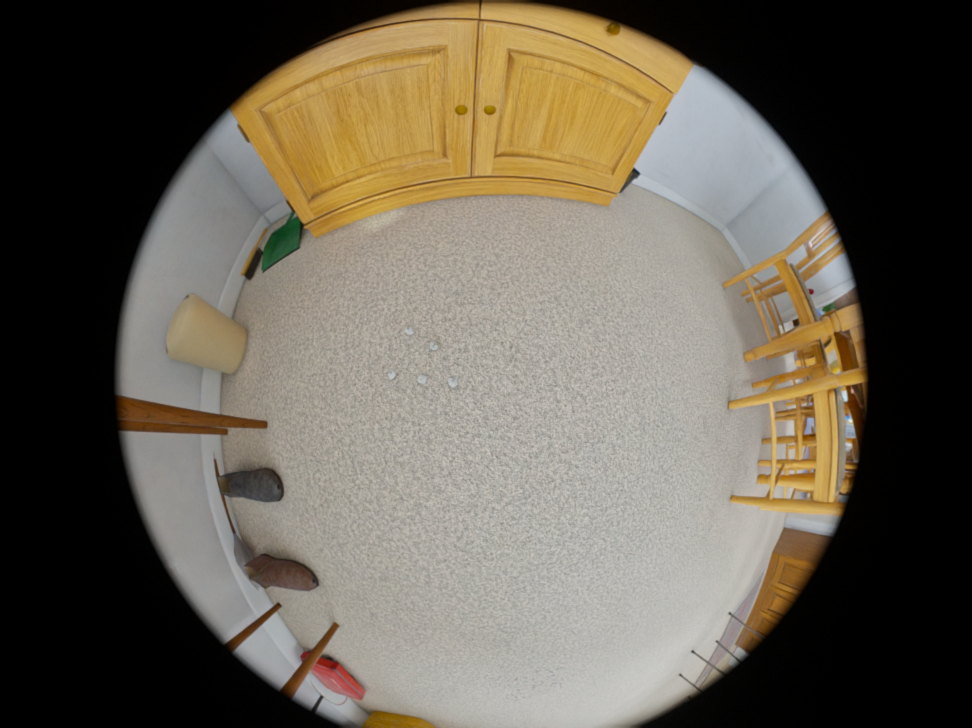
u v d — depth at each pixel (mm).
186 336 147
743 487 421
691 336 525
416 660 230
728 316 604
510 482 398
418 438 402
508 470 403
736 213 664
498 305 475
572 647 272
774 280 398
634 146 308
